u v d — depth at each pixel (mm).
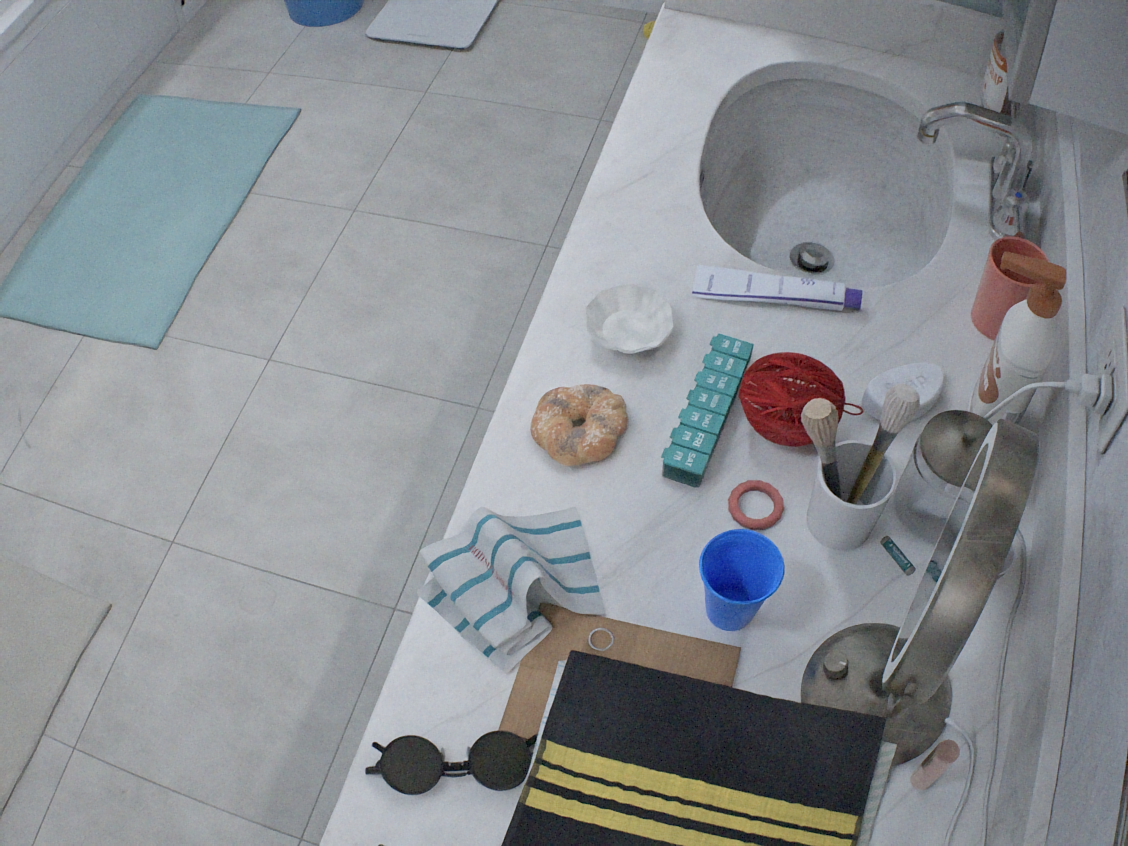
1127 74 835
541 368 1130
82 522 2058
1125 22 793
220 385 2237
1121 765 629
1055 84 880
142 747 1790
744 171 1508
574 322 1163
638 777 872
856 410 1085
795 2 1412
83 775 1757
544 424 1062
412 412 2178
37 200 2592
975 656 926
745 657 941
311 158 2624
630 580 990
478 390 2202
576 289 1189
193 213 2524
